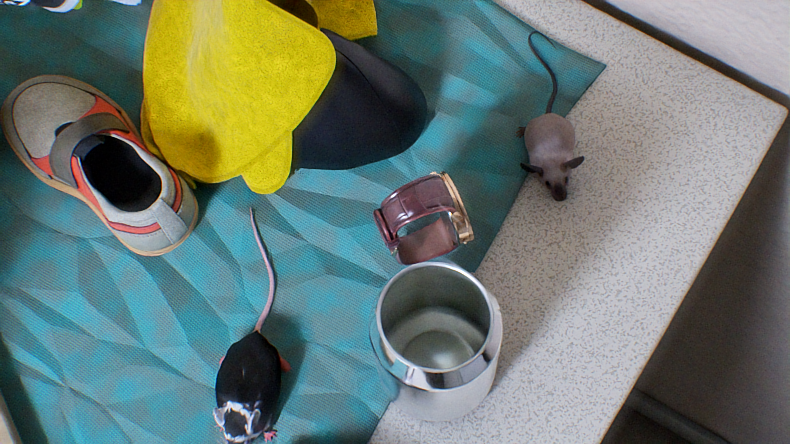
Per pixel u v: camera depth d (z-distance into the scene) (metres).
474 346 0.698
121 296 0.721
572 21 0.772
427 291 0.668
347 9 0.770
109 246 0.732
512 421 0.685
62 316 0.718
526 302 0.709
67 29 0.786
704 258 0.714
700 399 1.424
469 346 0.699
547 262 0.717
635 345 0.697
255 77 0.681
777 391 1.244
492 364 0.607
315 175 0.742
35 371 0.707
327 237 0.728
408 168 0.740
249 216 0.735
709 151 0.737
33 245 0.735
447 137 0.746
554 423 0.684
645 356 0.695
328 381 0.696
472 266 0.716
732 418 1.417
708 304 1.144
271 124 0.704
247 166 0.727
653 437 1.577
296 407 0.692
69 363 0.708
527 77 0.757
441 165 0.740
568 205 0.729
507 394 0.691
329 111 0.707
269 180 0.731
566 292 0.710
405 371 0.589
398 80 0.721
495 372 0.669
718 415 1.439
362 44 0.772
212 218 0.735
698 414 1.484
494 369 0.638
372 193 0.736
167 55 0.753
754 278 1.030
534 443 0.680
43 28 0.788
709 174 0.731
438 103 0.755
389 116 0.719
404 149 0.738
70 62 0.778
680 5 0.738
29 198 0.746
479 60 0.763
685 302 1.175
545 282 0.713
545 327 0.703
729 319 1.146
